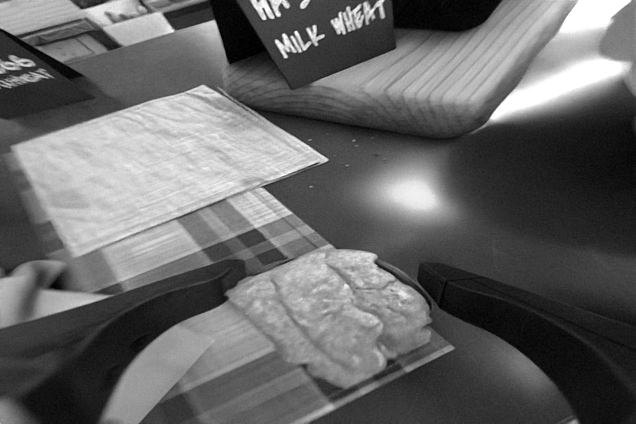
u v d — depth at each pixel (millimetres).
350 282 74
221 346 106
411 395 94
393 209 134
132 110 194
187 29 269
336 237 129
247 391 97
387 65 142
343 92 138
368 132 165
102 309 57
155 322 64
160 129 179
